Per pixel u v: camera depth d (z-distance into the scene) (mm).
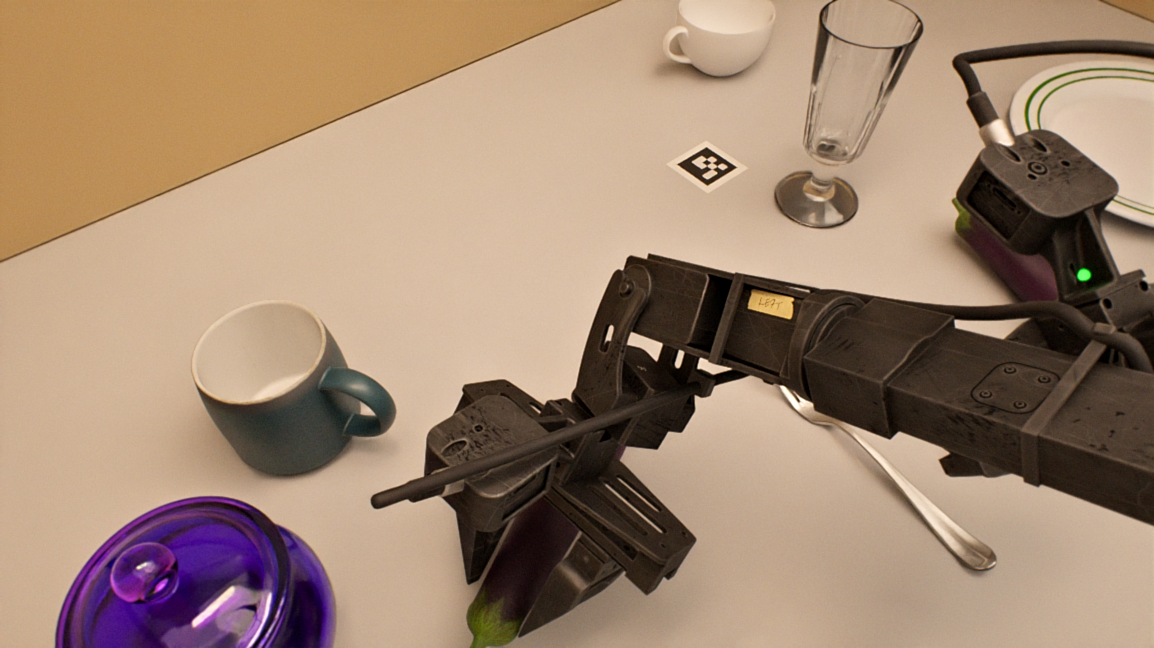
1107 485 215
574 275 654
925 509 508
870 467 534
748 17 847
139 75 650
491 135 778
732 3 847
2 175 631
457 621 471
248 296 643
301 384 473
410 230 692
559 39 892
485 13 833
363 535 507
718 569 490
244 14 673
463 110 806
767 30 788
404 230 692
